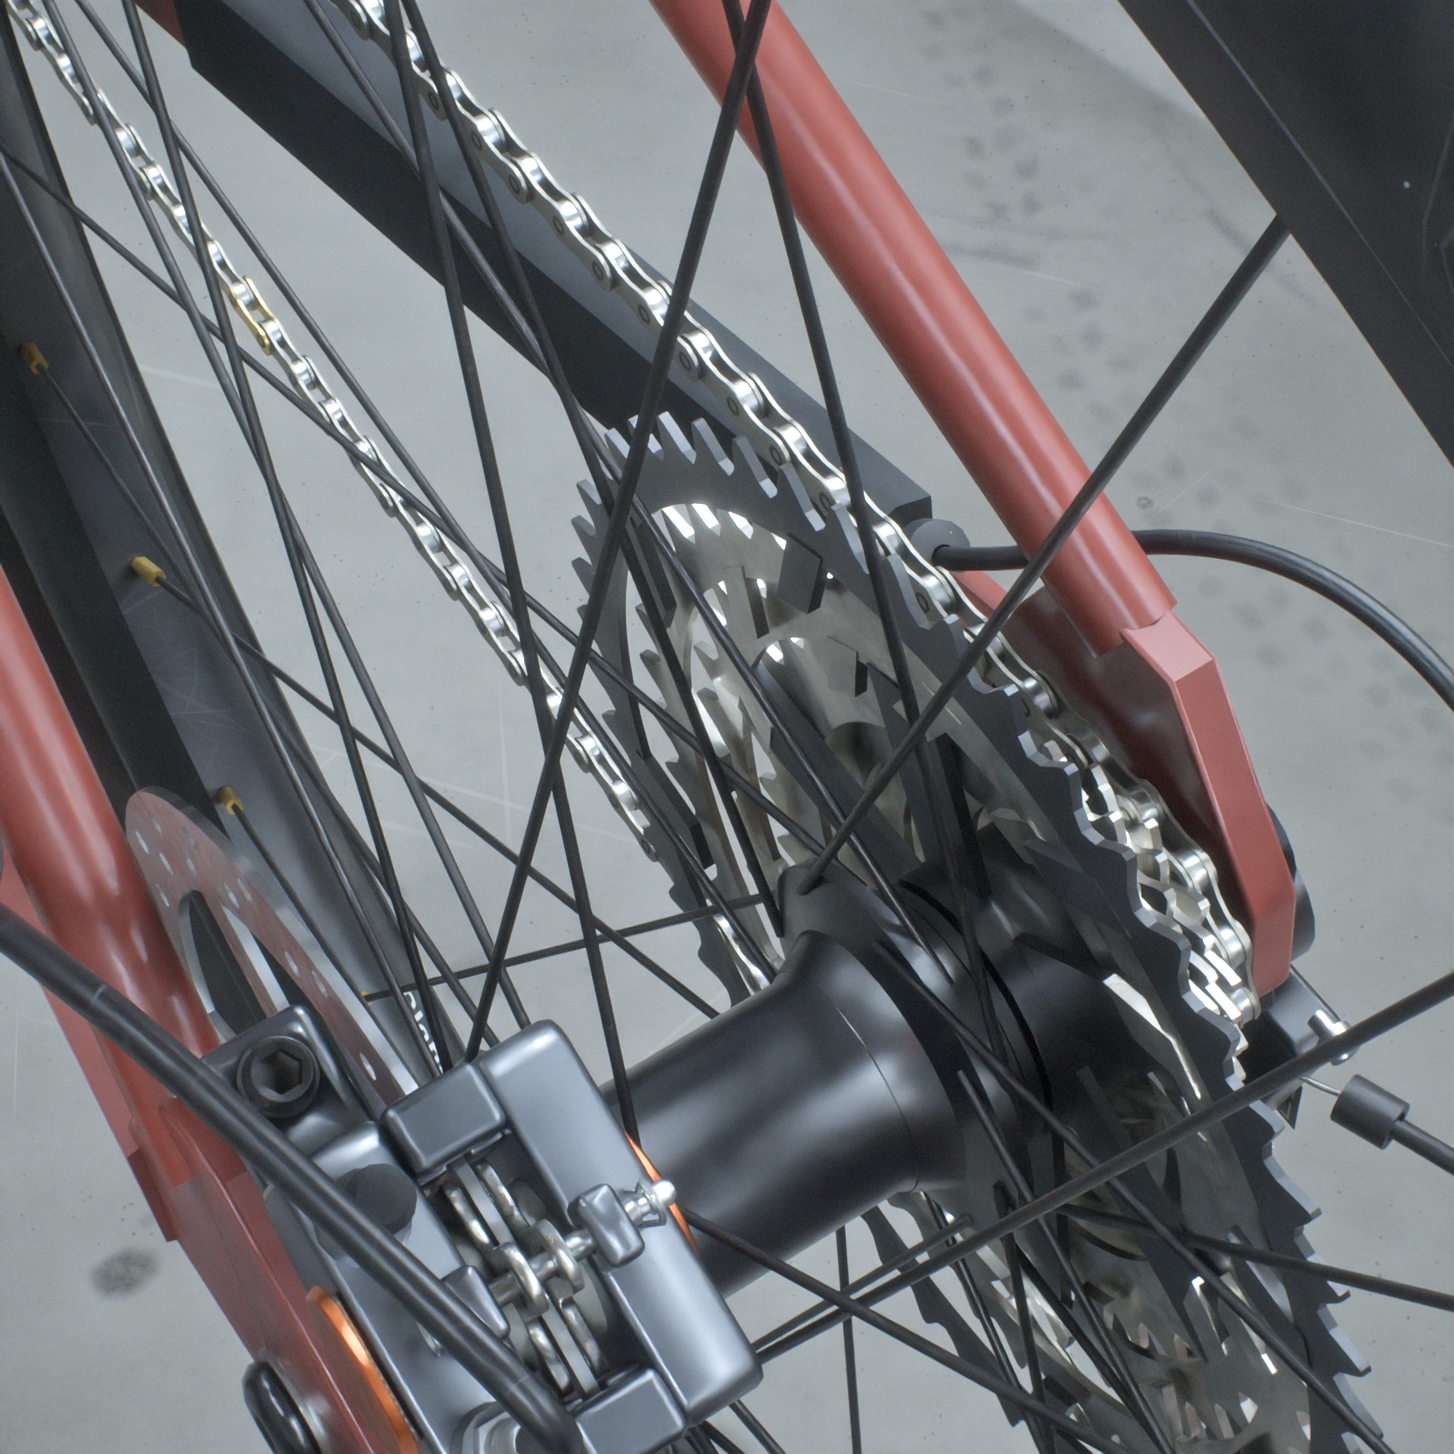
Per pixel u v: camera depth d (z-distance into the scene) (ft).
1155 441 5.310
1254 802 1.702
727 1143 1.655
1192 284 5.487
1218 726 1.683
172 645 2.553
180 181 1.566
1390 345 0.746
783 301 5.500
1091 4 5.849
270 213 5.652
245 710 2.604
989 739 1.493
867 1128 1.676
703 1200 1.648
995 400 1.680
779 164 1.230
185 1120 1.506
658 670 1.901
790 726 1.799
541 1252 1.351
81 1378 4.501
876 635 1.585
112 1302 4.560
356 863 2.758
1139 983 1.514
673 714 1.917
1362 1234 4.544
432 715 5.073
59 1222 4.629
